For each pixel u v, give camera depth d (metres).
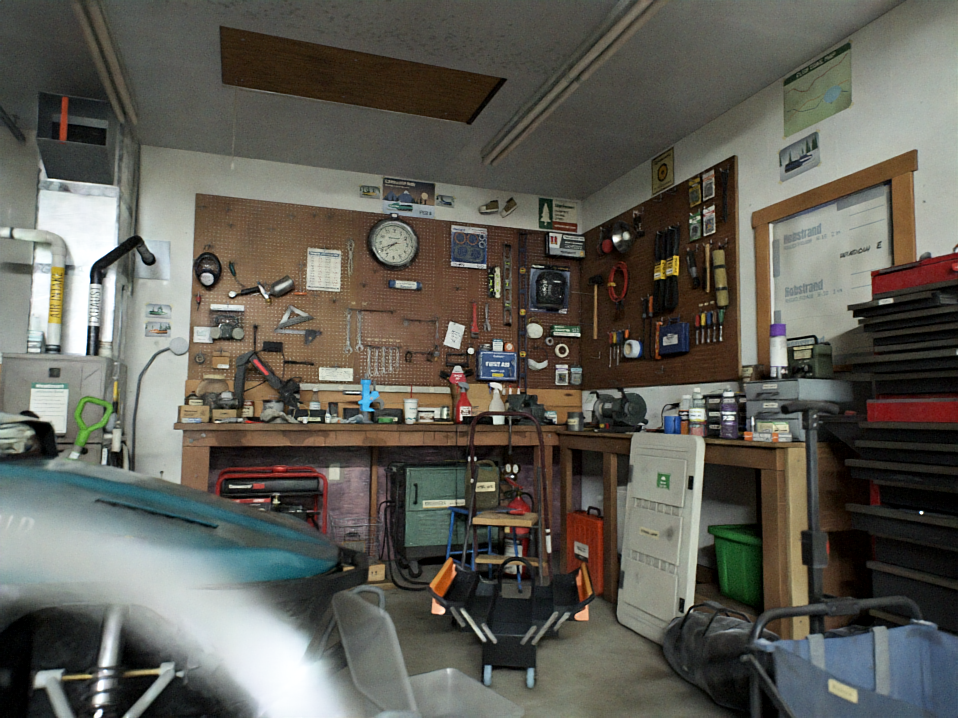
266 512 1.757
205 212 4.515
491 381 5.080
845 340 3.057
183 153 4.522
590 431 4.193
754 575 2.913
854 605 1.521
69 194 3.839
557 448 5.225
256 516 1.654
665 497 3.152
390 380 4.834
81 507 1.365
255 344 4.529
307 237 4.719
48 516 0.093
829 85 3.182
